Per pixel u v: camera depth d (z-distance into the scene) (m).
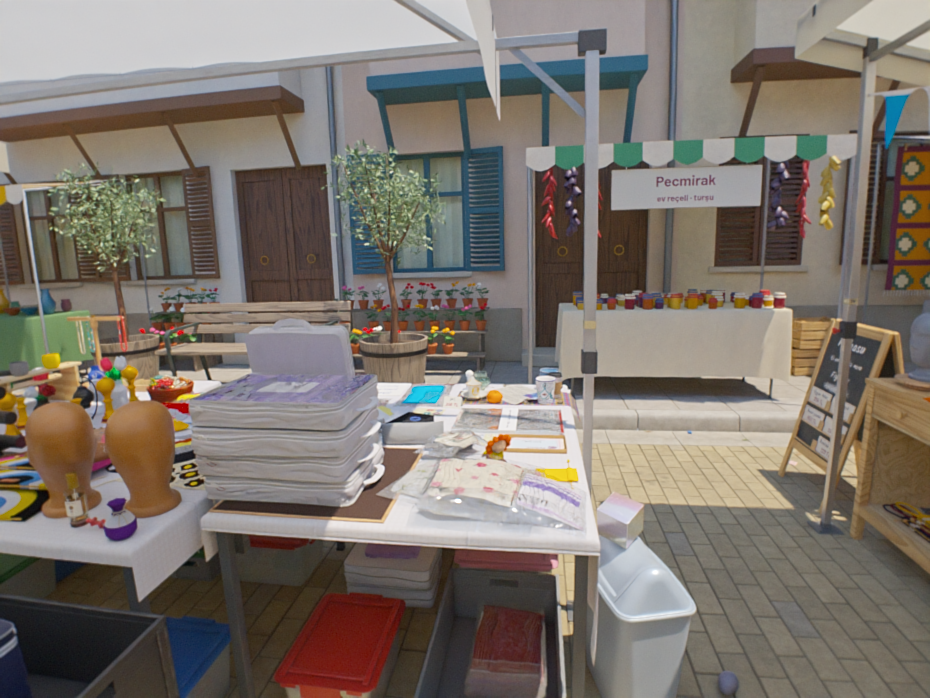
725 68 5.160
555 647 1.770
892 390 2.089
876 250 5.201
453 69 5.020
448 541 1.180
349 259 6.118
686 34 5.159
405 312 5.605
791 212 5.320
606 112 5.409
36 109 5.804
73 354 5.602
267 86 5.324
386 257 4.496
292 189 6.195
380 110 5.360
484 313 5.952
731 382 4.785
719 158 3.748
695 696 1.563
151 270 6.762
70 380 2.368
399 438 1.715
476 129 5.640
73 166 6.456
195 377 5.641
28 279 6.918
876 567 2.144
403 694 1.612
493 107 5.572
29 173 6.572
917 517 2.111
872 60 2.067
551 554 1.998
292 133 5.954
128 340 5.059
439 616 1.655
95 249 4.948
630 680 1.432
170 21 1.635
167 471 1.300
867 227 5.169
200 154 6.168
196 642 1.565
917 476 2.280
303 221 6.245
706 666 1.675
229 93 5.398
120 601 2.078
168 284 6.540
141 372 4.973
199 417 1.274
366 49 1.799
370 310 5.783
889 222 5.350
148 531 1.203
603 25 4.774
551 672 1.661
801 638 1.773
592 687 1.615
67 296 6.806
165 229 6.554
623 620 1.382
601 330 4.289
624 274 5.789
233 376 5.640
